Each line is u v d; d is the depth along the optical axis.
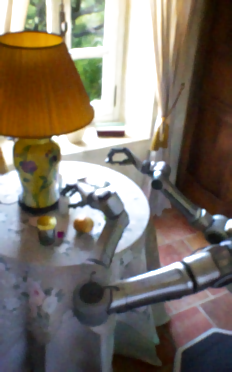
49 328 1.602
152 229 1.853
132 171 2.843
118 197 1.308
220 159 2.580
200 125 2.689
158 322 2.161
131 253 1.672
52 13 2.366
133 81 2.716
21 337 1.798
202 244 2.768
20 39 1.585
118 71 2.759
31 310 1.642
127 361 2.004
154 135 2.609
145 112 2.712
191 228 2.908
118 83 2.806
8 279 1.596
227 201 2.593
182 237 2.821
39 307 1.573
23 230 1.679
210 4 2.360
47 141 1.651
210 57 2.467
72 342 1.864
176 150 2.935
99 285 1.103
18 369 1.914
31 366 1.942
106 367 1.745
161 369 1.979
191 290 1.138
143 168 1.722
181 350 1.777
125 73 2.757
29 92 1.393
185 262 1.159
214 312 2.287
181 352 1.769
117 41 2.650
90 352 1.835
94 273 1.149
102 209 1.308
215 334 1.855
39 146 1.630
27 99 1.401
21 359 1.925
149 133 2.746
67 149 2.557
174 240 2.790
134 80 2.705
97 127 2.691
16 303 1.660
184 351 1.773
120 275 1.705
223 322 2.232
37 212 1.771
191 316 2.255
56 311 1.610
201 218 1.676
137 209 1.844
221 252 1.178
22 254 1.561
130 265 1.694
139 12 2.481
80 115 1.510
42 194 1.744
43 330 1.603
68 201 1.757
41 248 1.594
